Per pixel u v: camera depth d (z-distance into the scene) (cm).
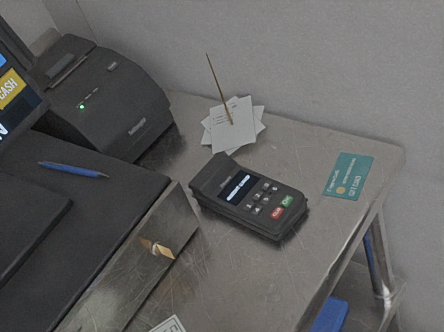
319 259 91.1
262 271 92.4
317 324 122.0
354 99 102.7
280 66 106.8
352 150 102.7
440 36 84.7
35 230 91.7
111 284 87.0
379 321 121.0
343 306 123.1
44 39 131.7
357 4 88.4
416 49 88.5
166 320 91.1
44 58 118.7
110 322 88.9
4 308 86.2
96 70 113.1
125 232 89.4
